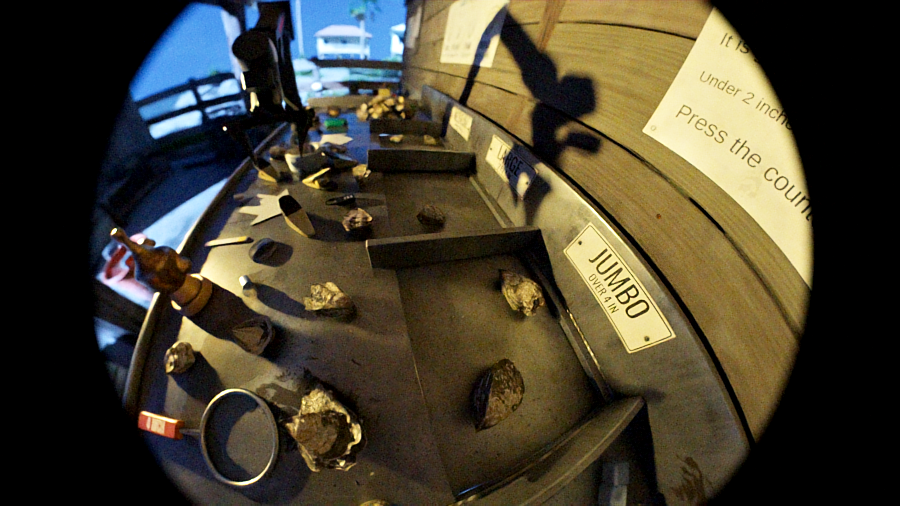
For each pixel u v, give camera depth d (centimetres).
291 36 27.9
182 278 14.8
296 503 8.9
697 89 10.3
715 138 10.5
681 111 13.0
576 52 23.0
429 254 31.5
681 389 13.1
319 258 28.4
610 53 18.1
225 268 22.5
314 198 37.0
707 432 8.7
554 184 31.2
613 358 23.0
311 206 35.3
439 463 15.2
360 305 25.3
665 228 18.7
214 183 149.1
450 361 24.4
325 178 39.2
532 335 29.1
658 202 19.1
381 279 28.6
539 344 28.2
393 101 78.9
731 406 7.5
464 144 61.4
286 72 35.6
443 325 27.6
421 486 13.3
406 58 164.2
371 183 44.1
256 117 21.5
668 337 15.6
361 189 41.9
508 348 27.0
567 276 31.3
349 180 43.4
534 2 25.1
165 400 8.7
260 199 33.4
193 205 122.7
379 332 23.5
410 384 20.3
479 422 17.2
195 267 20.5
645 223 21.4
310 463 10.5
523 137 42.1
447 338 26.4
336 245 30.7
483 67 49.7
